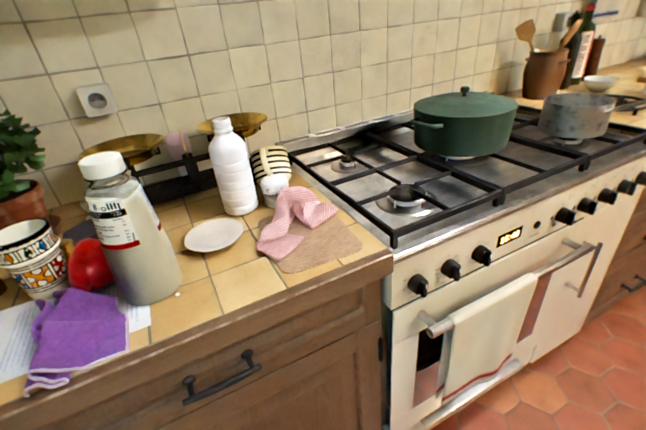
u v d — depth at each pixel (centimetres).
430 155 100.4
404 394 85.7
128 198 46.1
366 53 107.8
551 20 137.7
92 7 74.4
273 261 60.1
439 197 79.5
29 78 74.7
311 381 70.2
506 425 116.3
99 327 48.2
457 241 68.5
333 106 110.6
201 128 84.5
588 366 131.4
